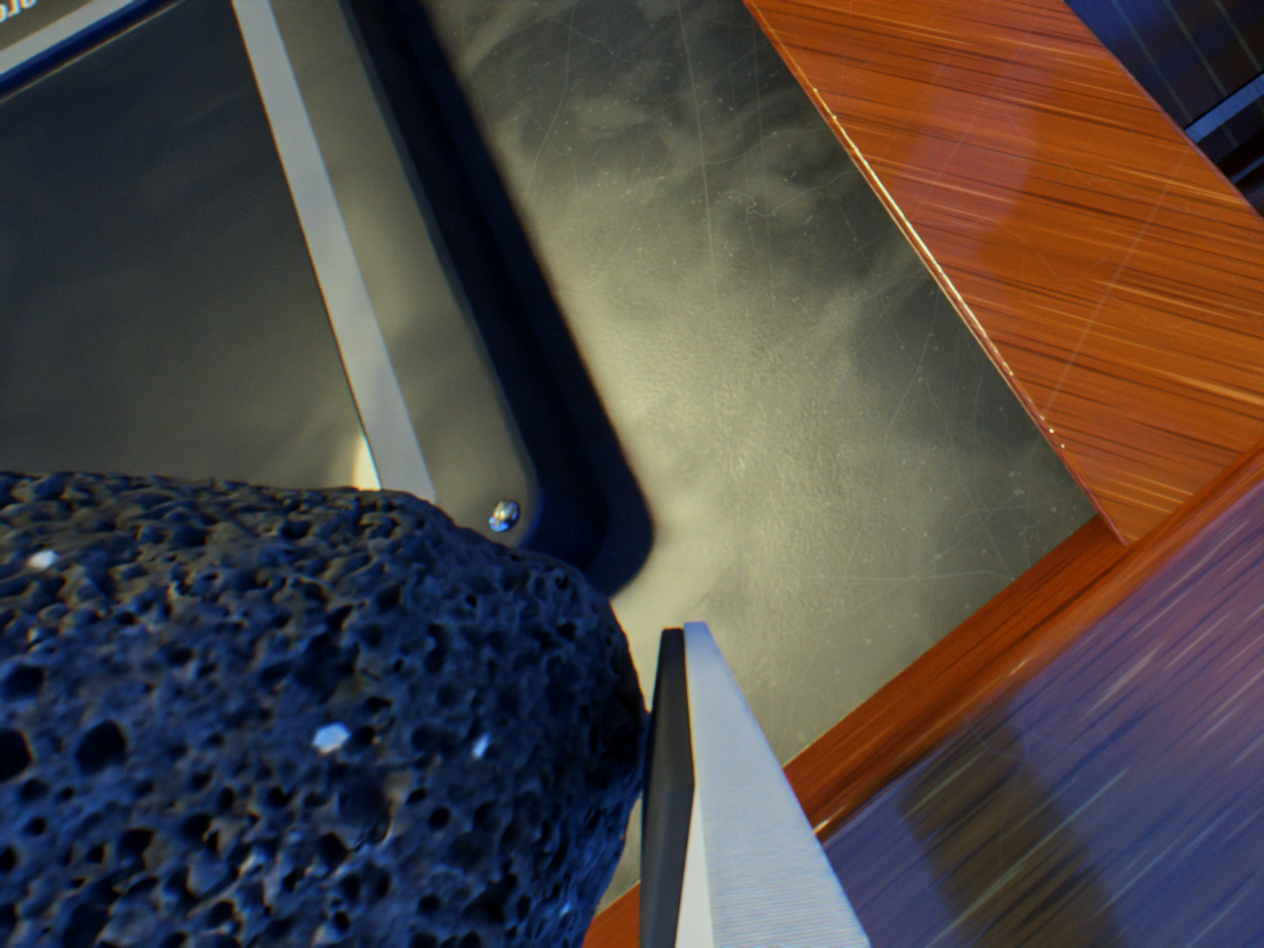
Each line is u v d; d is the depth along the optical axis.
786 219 0.212
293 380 0.190
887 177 0.192
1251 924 0.154
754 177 0.218
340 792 0.077
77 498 0.083
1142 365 0.169
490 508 0.170
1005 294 0.178
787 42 0.209
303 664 0.078
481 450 0.175
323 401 0.187
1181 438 0.163
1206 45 1.344
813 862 0.066
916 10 0.209
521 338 0.199
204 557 0.079
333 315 0.192
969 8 0.208
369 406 0.182
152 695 0.072
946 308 0.198
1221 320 0.171
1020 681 0.148
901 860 0.143
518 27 0.248
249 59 0.229
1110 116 0.192
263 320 0.197
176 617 0.075
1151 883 0.150
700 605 0.177
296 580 0.081
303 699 0.077
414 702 0.081
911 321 0.197
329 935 0.073
